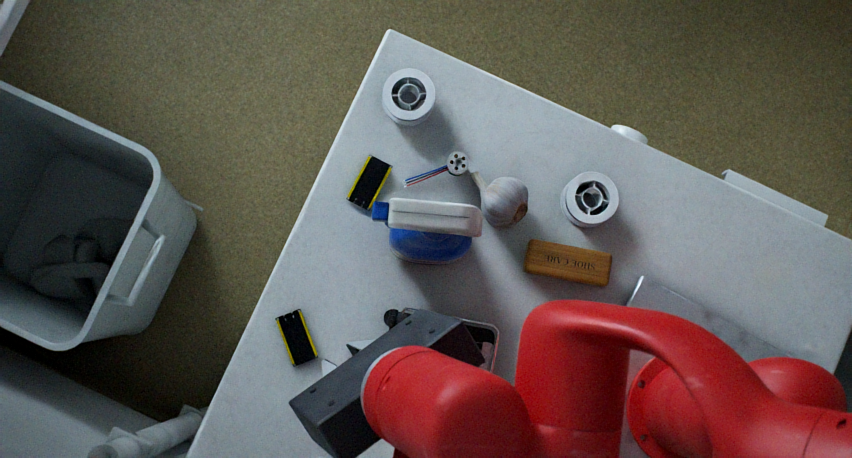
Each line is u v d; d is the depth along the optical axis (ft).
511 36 6.645
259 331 3.615
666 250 3.688
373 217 2.941
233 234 6.445
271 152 6.513
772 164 6.593
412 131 3.714
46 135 5.965
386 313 3.546
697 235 3.698
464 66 3.748
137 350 6.344
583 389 2.209
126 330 5.773
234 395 3.587
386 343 2.789
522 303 3.652
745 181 3.981
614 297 3.663
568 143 3.725
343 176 3.688
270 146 6.517
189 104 6.535
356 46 6.609
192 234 6.323
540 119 3.732
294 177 6.498
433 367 2.287
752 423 1.963
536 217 3.690
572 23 6.666
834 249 3.706
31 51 6.549
